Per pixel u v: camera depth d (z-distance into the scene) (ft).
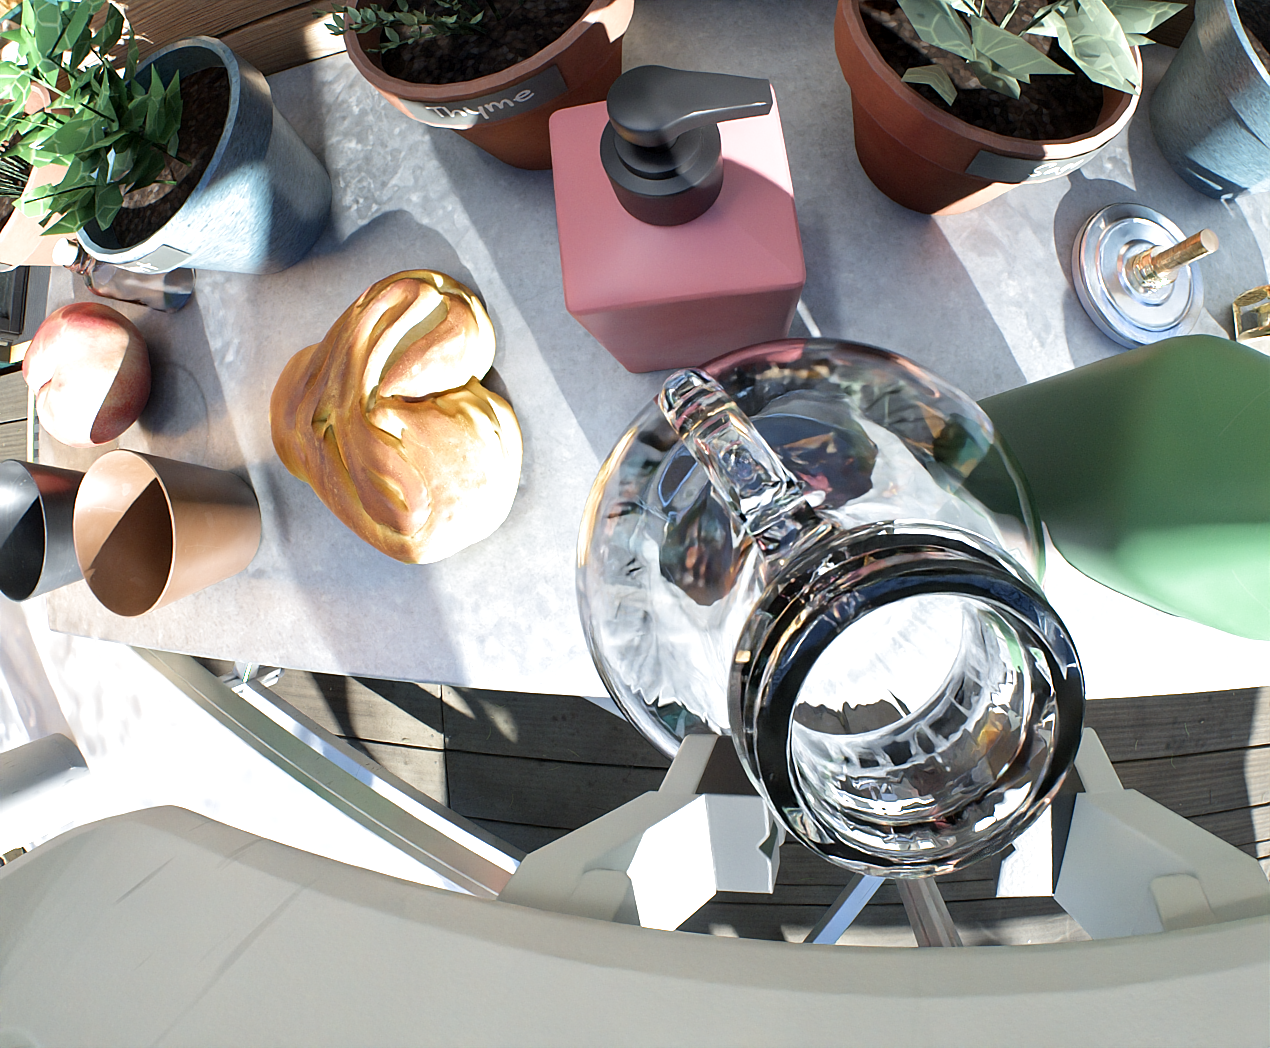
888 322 1.021
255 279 1.177
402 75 0.798
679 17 1.021
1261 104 0.583
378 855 1.572
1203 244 0.720
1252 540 0.323
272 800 1.611
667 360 0.988
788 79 1.006
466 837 3.583
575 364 1.098
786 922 3.823
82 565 0.975
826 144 1.008
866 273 1.019
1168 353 0.405
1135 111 0.909
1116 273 0.915
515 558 1.138
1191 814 3.378
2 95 0.601
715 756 0.299
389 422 0.987
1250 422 0.328
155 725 1.662
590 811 3.941
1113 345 0.963
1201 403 0.366
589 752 3.910
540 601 1.138
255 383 1.191
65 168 0.893
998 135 0.626
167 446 1.237
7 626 1.763
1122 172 0.928
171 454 1.236
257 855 0.209
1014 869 0.238
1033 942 3.596
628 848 0.244
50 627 1.346
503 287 1.106
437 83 0.790
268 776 1.605
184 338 1.213
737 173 0.628
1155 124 0.886
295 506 1.196
